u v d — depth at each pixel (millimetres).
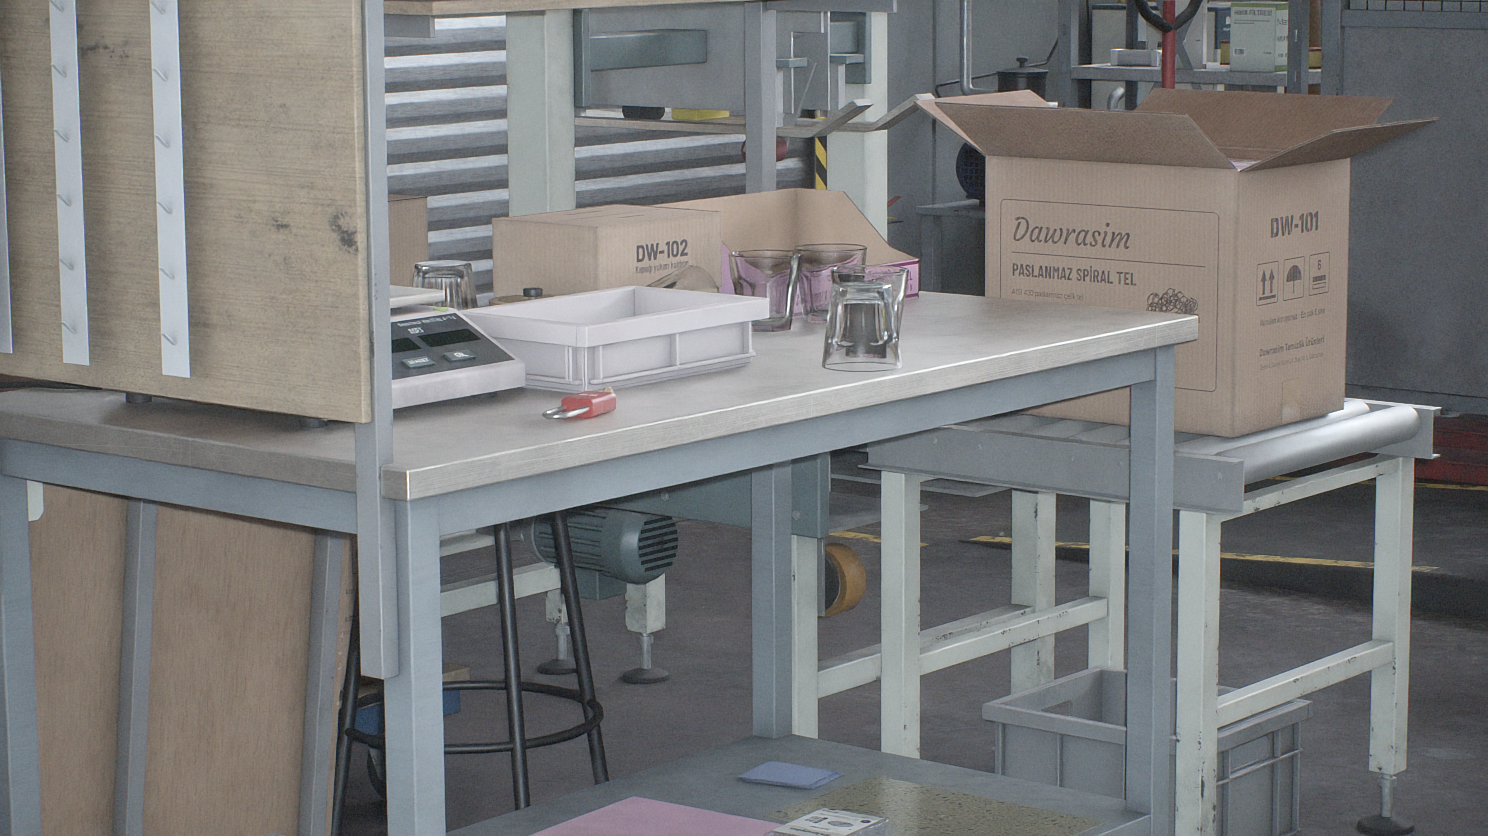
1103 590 4957
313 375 3016
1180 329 3984
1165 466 4026
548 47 4665
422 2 3545
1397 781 4966
